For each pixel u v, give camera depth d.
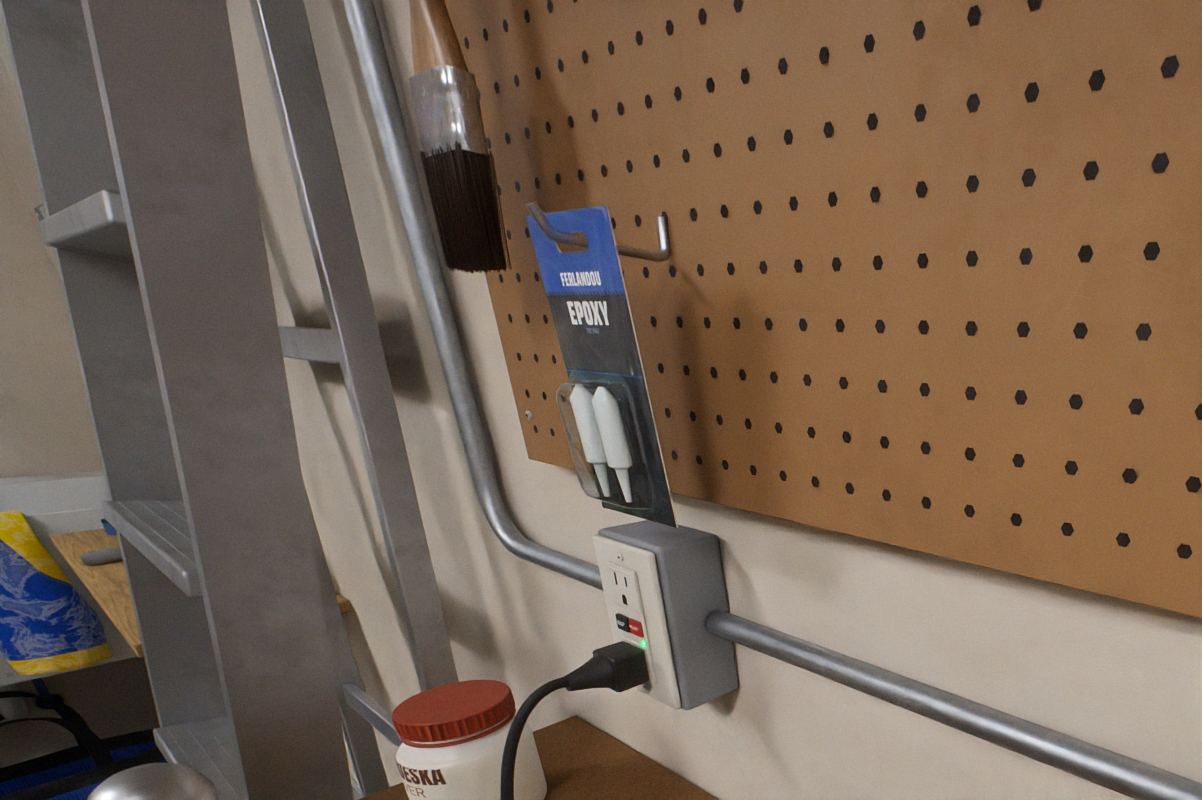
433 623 0.681
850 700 0.440
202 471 0.520
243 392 0.529
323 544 1.055
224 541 0.537
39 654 1.385
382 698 1.149
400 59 0.505
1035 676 0.349
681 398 0.401
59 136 0.655
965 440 0.298
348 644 0.915
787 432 0.359
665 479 0.357
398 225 0.588
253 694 0.568
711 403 0.387
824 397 0.337
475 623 0.785
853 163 0.287
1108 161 0.230
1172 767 0.319
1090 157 0.233
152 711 1.969
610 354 0.344
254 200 0.514
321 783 0.617
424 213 0.537
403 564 0.650
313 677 0.597
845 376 0.325
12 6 0.619
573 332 0.355
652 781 0.596
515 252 0.453
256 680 0.568
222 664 0.550
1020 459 0.285
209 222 0.499
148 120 0.468
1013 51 0.237
